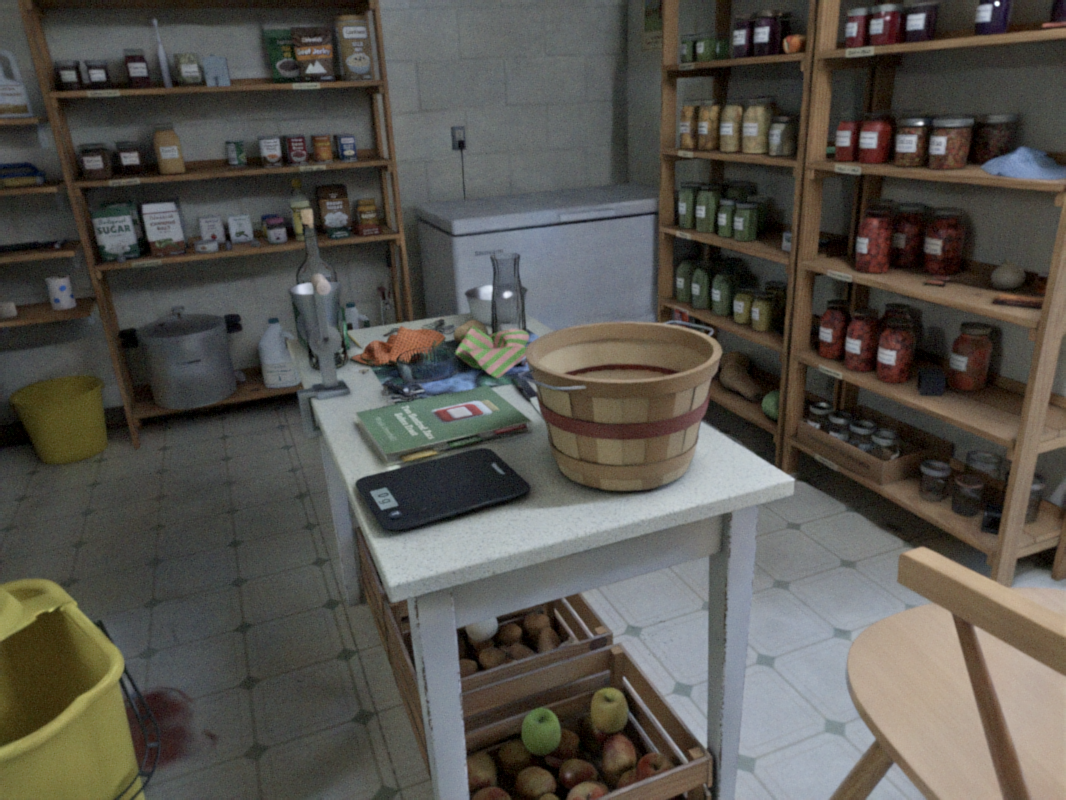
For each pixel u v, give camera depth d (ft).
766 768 5.217
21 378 10.622
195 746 5.634
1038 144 6.632
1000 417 6.674
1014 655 3.673
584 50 12.085
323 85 9.978
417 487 3.732
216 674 6.323
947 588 2.654
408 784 5.229
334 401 5.007
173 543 8.237
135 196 10.441
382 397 5.033
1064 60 6.331
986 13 5.991
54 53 9.648
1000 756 2.747
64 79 9.121
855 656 3.682
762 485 3.716
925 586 2.740
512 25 11.564
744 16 8.489
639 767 4.651
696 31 10.644
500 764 5.118
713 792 4.571
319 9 10.568
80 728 4.173
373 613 6.723
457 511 3.513
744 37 8.549
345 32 10.113
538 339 3.963
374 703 5.933
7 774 3.918
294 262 11.463
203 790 5.274
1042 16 6.431
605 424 3.467
